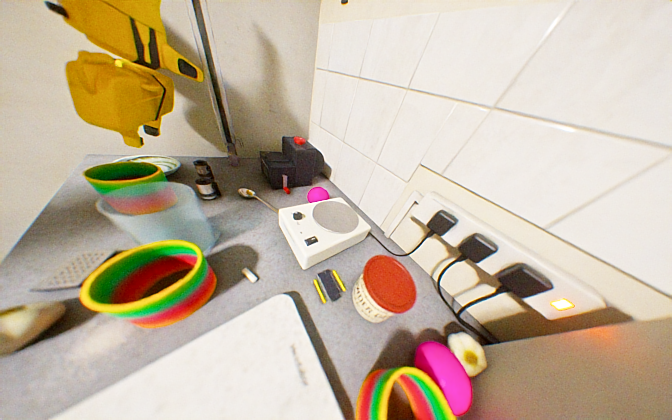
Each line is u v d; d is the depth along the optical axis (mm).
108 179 237
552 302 181
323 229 278
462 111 224
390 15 272
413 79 263
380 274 210
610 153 147
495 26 182
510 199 207
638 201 142
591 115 150
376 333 215
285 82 452
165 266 187
